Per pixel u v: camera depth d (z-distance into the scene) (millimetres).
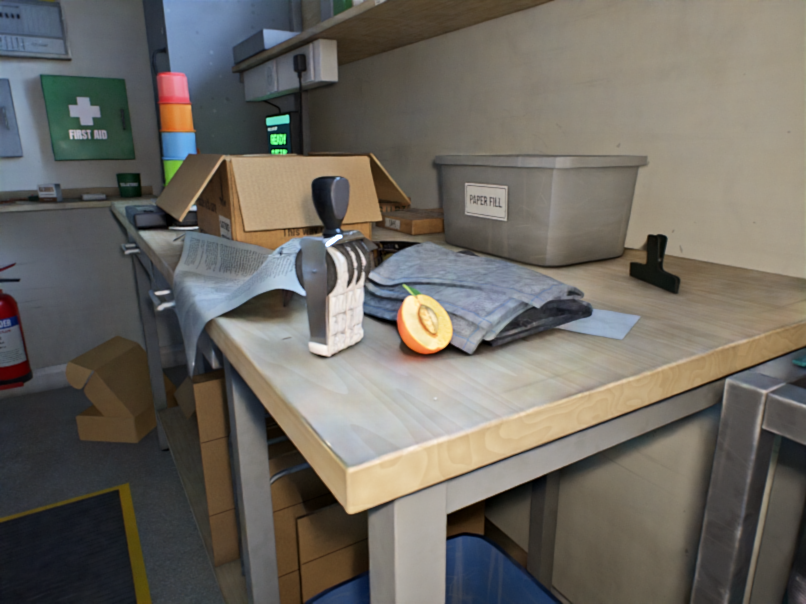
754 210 756
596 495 1083
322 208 422
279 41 1533
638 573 1021
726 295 620
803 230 708
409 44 1371
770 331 501
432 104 1369
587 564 1132
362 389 385
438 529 363
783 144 714
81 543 1528
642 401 417
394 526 344
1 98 2154
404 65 1452
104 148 2318
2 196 2268
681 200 844
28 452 1998
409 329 432
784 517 716
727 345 467
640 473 984
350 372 414
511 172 779
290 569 1051
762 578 753
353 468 292
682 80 816
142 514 1655
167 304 947
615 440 459
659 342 473
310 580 950
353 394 377
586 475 1099
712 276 711
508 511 1340
